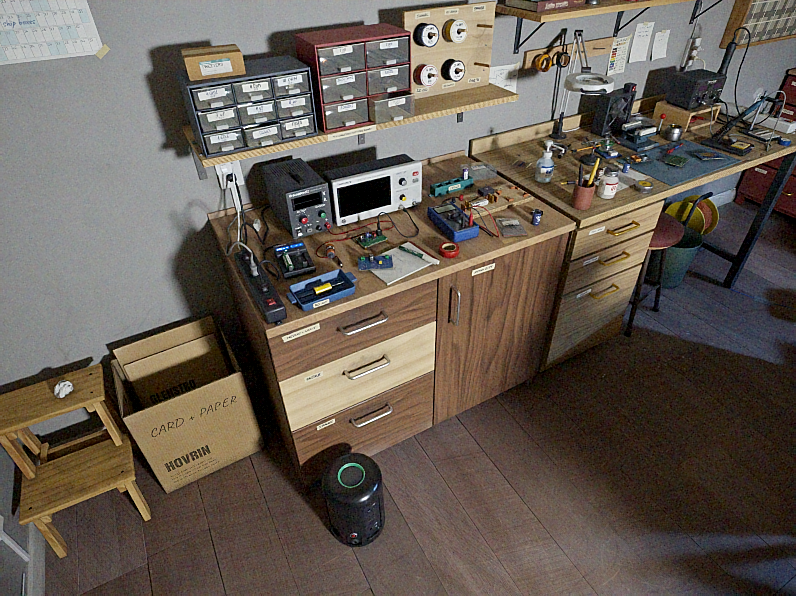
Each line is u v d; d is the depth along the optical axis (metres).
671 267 2.480
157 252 1.591
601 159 1.886
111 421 1.584
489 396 1.922
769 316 2.396
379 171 1.503
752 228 2.356
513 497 1.699
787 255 2.790
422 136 1.840
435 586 1.484
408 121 1.453
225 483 1.756
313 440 1.535
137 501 1.607
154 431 1.550
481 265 1.470
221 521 1.649
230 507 1.686
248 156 1.280
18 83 1.197
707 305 2.466
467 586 1.483
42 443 1.766
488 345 1.723
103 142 1.351
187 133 1.376
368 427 1.640
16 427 1.427
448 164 1.903
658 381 2.090
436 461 1.811
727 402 1.999
